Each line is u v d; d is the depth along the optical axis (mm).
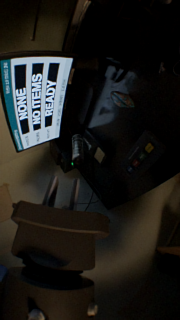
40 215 95
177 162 242
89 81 380
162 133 254
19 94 254
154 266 434
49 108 377
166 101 213
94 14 191
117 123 362
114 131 386
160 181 302
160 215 703
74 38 317
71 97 439
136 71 235
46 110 375
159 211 724
